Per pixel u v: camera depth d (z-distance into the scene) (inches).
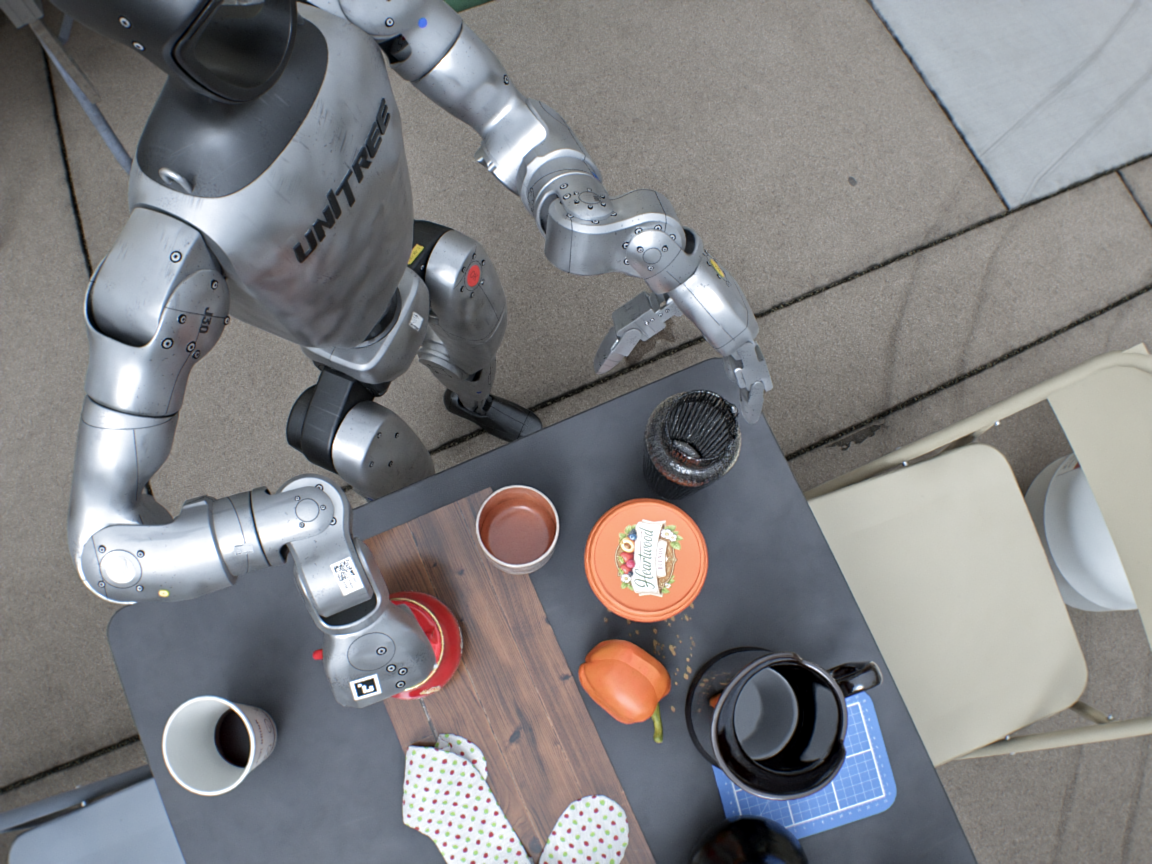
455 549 34.57
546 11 74.93
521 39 74.06
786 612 34.12
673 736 32.83
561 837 31.65
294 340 27.78
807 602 34.23
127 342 20.93
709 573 34.50
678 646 33.74
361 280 27.30
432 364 50.56
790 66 73.76
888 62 74.18
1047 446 64.99
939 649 44.19
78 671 59.48
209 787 28.53
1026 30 75.80
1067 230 70.08
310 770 32.26
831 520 45.87
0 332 66.39
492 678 33.28
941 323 67.54
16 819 37.85
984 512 46.15
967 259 69.09
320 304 25.66
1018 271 68.91
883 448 64.78
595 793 32.19
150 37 15.03
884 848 31.71
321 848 31.48
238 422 64.64
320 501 23.32
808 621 34.03
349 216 23.85
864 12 75.66
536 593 34.17
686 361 66.36
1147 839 57.01
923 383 66.18
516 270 68.15
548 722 32.87
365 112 23.00
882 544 45.64
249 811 31.77
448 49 24.73
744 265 68.54
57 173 70.35
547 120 26.47
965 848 31.68
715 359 36.85
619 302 67.55
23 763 57.54
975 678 43.79
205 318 21.17
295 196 21.71
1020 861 56.80
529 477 35.42
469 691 33.14
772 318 67.39
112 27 15.11
